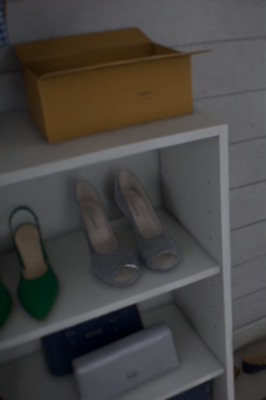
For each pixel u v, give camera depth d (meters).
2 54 0.854
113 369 1.009
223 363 1.153
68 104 0.718
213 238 0.973
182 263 0.986
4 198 0.947
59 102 0.707
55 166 0.677
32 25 0.861
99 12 0.925
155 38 1.023
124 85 0.760
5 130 0.791
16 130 0.790
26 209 0.957
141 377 1.079
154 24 1.005
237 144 1.293
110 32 0.922
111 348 1.009
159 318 1.298
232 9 1.092
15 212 0.948
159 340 1.064
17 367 1.115
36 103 0.733
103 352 0.998
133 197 1.054
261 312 1.695
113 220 1.126
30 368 1.116
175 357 1.125
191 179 0.985
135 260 0.934
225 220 0.919
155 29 1.012
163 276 0.947
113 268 0.901
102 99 0.748
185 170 1.000
